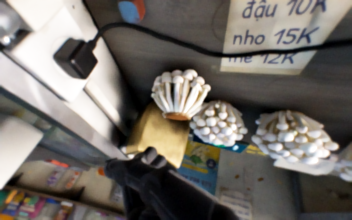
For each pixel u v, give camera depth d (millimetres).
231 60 267
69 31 224
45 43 199
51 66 209
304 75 261
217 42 248
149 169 132
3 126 224
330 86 268
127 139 427
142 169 134
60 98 246
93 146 333
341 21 199
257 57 252
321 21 202
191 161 1449
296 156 309
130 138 377
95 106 315
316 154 290
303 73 259
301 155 306
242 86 308
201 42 254
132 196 141
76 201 1318
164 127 367
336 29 206
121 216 1202
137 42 286
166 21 242
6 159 235
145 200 123
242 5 203
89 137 310
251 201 1271
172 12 229
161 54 293
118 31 279
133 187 135
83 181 1464
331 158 426
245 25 220
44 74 203
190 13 224
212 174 1381
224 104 336
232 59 265
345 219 882
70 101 242
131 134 380
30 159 381
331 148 293
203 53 262
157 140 349
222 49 255
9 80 187
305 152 303
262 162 1400
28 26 175
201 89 294
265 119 331
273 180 1332
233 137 319
